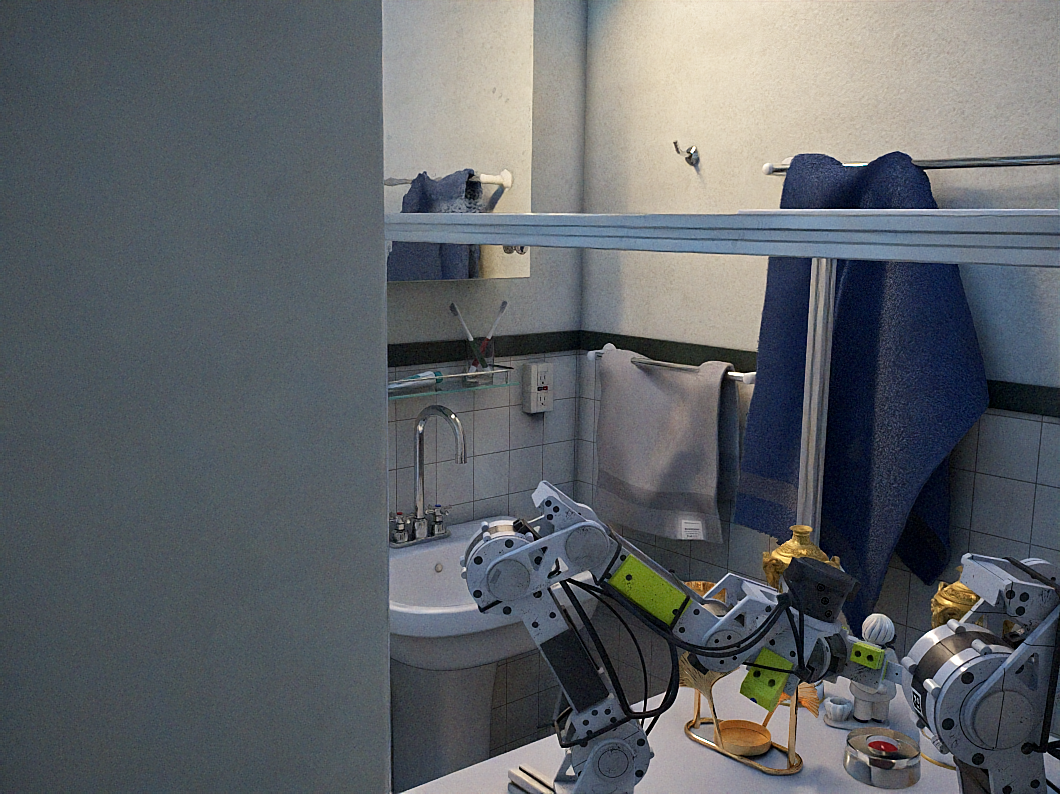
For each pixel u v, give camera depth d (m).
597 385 2.612
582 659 1.079
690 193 2.331
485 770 1.435
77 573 0.269
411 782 2.293
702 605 1.136
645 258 2.450
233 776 0.307
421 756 2.253
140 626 0.282
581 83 2.529
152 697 0.287
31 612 0.263
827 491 2.068
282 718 0.315
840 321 1.947
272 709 0.312
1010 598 0.711
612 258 2.530
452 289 2.362
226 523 0.294
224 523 0.294
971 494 1.910
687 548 2.441
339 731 0.329
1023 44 1.764
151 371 0.275
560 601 2.049
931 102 1.894
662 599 1.076
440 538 2.332
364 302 0.314
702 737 1.536
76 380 0.262
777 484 2.092
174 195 0.272
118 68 0.259
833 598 1.102
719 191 2.270
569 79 2.503
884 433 1.869
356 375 0.315
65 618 0.269
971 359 1.798
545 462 2.621
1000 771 0.733
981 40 1.816
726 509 2.342
